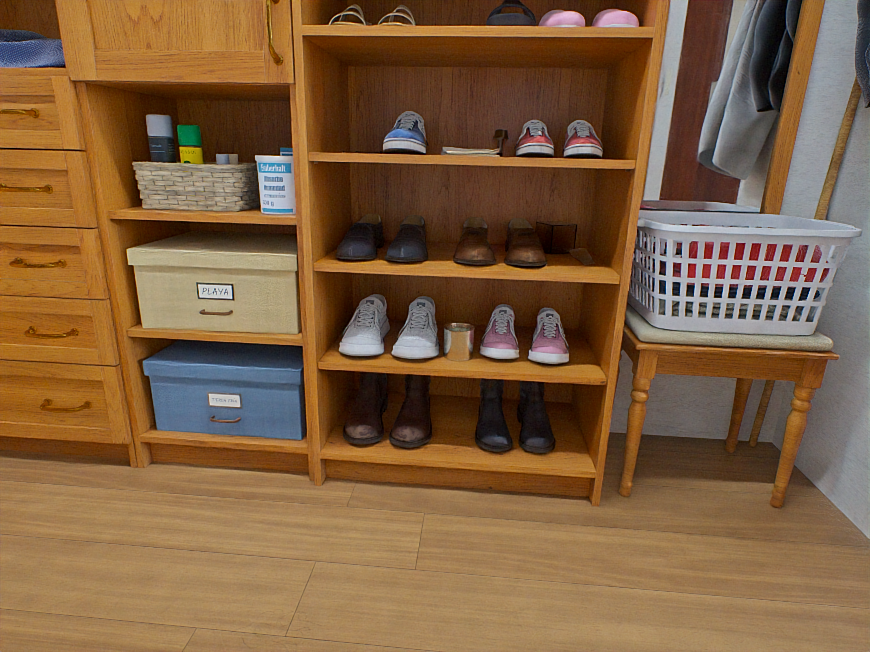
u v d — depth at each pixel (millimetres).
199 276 1326
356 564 1145
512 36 1061
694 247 1230
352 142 1525
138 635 966
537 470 1340
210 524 1257
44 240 1278
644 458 1579
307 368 1336
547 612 1036
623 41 1080
